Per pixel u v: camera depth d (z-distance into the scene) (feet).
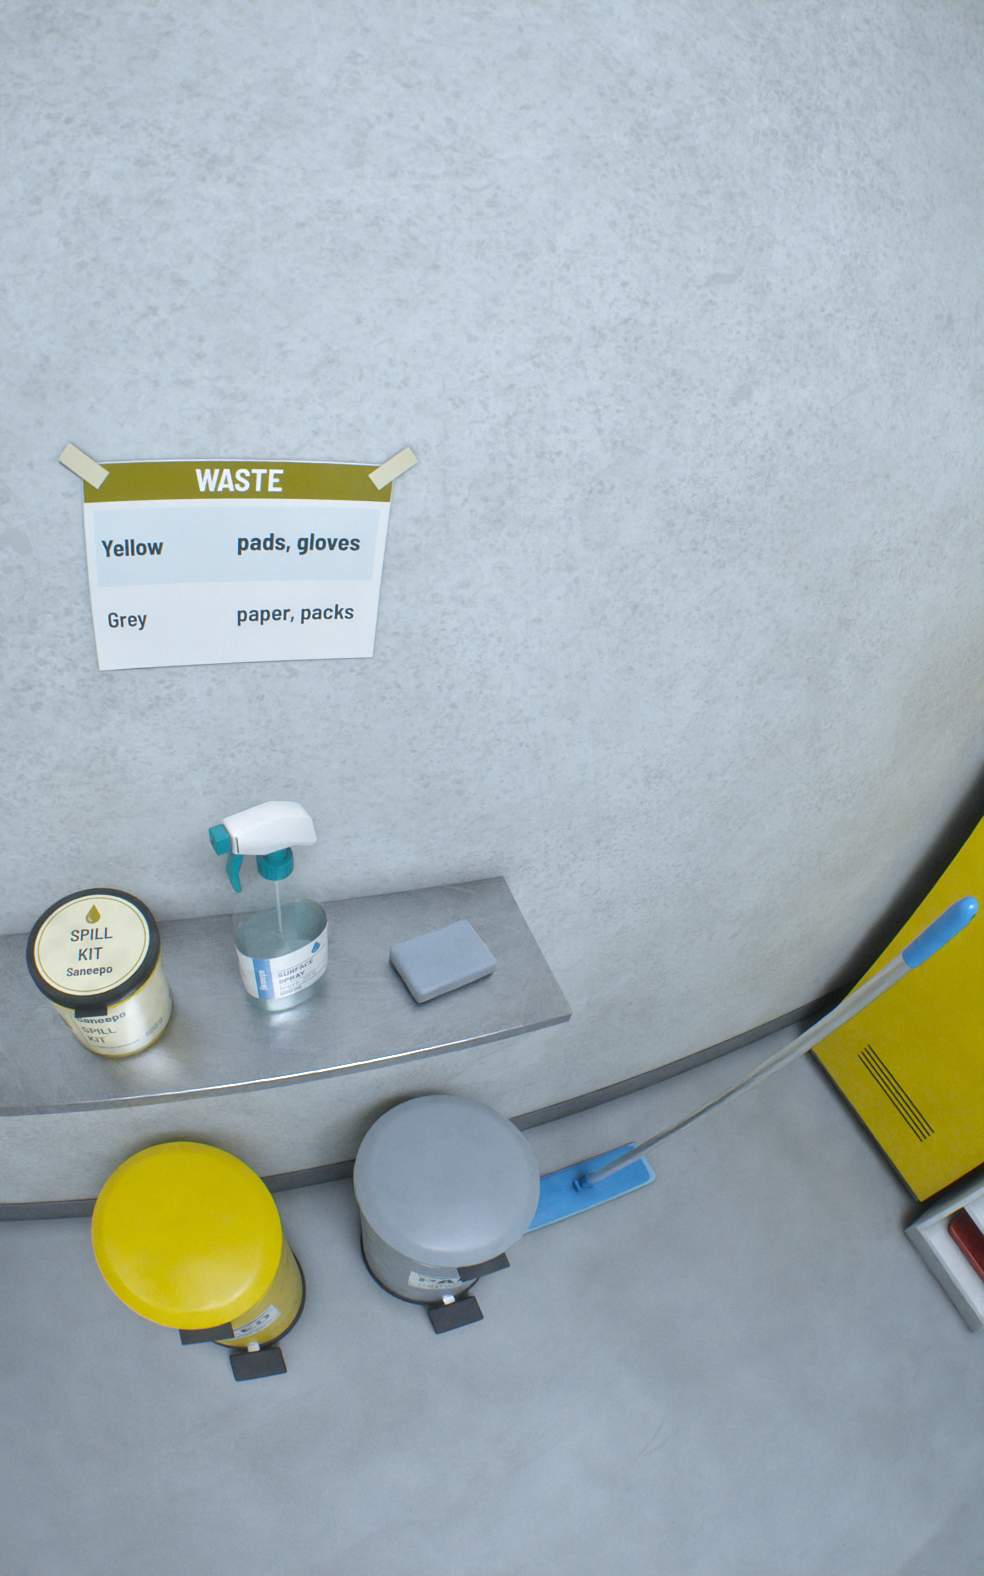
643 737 2.548
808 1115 5.446
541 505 1.780
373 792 2.156
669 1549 2.200
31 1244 2.938
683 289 1.516
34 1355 2.314
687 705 2.544
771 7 0.994
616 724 2.441
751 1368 3.413
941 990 4.522
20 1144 2.538
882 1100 4.992
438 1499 2.391
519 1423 2.943
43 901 1.810
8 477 1.116
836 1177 4.903
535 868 2.768
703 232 1.422
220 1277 2.176
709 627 2.338
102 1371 2.446
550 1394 3.153
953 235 1.641
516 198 1.221
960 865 4.397
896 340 1.858
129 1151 2.956
